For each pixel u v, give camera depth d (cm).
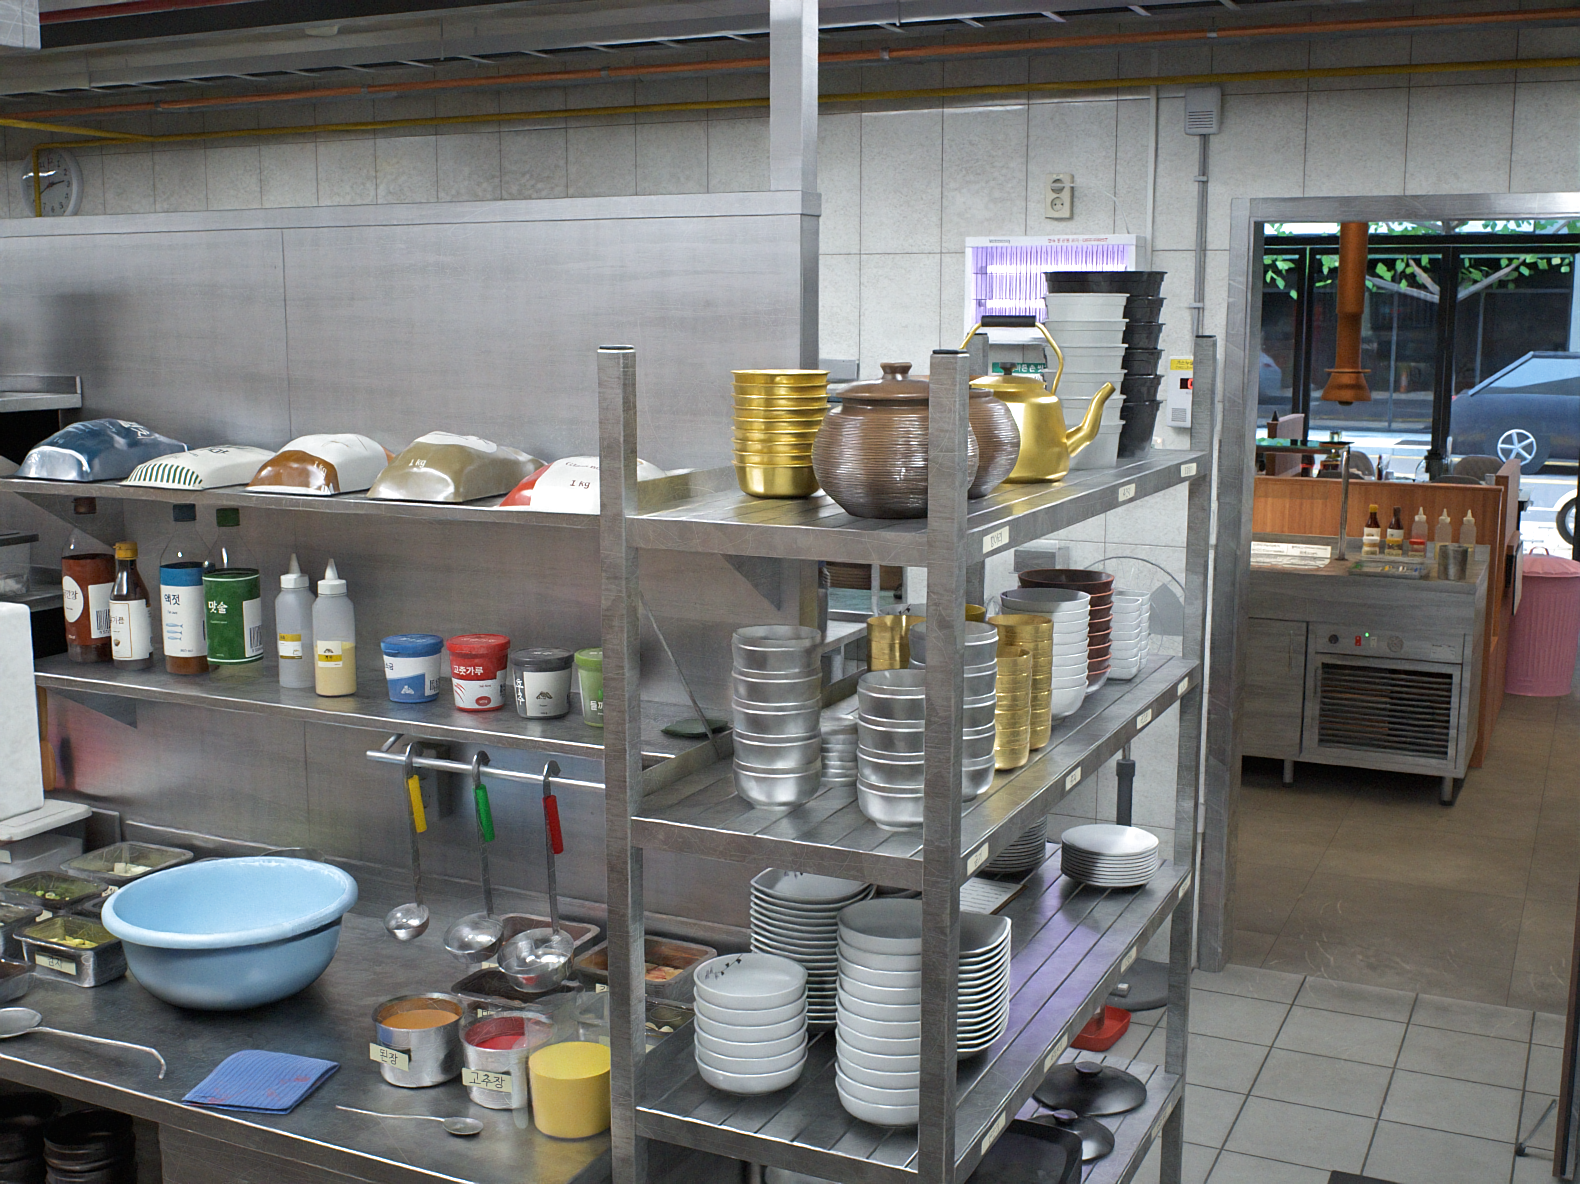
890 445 180.7
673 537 185.9
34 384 300.9
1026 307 480.2
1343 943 507.1
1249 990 472.2
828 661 524.1
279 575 284.2
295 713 251.6
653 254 245.3
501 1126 211.8
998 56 466.6
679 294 244.4
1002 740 211.0
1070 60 465.3
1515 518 810.3
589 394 253.3
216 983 237.4
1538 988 472.5
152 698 263.8
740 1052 199.0
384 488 239.5
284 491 247.3
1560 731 762.5
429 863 279.7
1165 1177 296.1
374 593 276.3
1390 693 645.8
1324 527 714.4
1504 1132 389.2
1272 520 723.2
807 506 197.5
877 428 181.4
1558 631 824.3
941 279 490.4
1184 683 270.1
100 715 307.6
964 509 172.9
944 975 179.2
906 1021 190.2
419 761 237.6
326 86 573.1
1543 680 829.9
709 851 189.9
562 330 253.7
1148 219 461.3
